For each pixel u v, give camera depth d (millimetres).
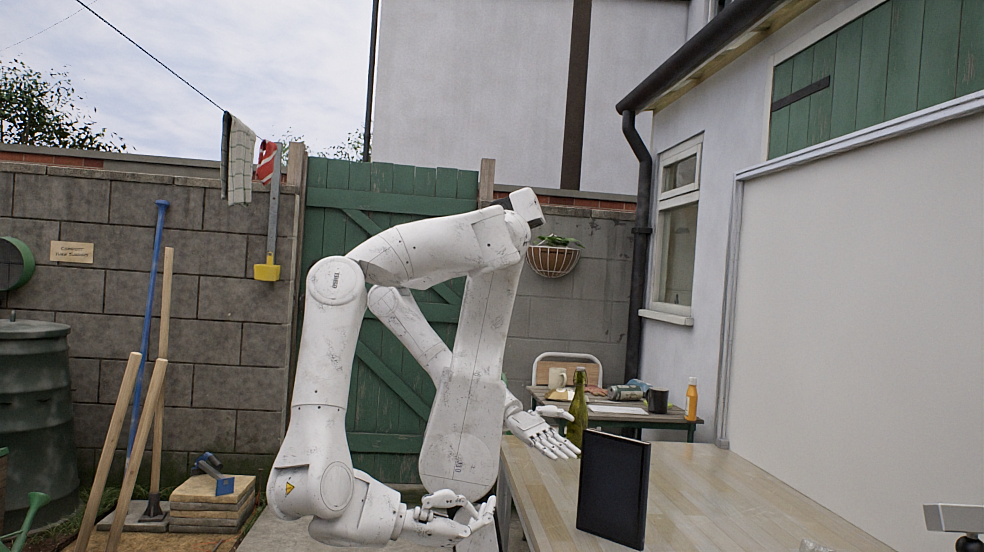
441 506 935
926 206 1297
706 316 2605
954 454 1188
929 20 1507
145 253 3181
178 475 3218
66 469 2842
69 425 2883
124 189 3165
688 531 1346
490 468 1228
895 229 1380
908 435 1304
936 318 1252
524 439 1395
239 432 3246
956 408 1191
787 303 1782
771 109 2193
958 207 1217
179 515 2862
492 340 1271
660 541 1283
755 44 2346
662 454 1946
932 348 1257
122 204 3166
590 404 2623
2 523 2482
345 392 934
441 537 936
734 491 1635
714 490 1632
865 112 1712
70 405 2909
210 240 3212
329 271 974
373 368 3441
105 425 3178
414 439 3471
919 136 1329
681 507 1489
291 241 3254
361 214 3418
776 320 1833
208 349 3223
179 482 3219
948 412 1208
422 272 1031
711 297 2570
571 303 3411
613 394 2712
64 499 2820
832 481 1536
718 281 2518
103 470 1970
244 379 3244
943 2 1468
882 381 1389
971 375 1163
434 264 1027
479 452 1226
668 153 3196
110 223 3164
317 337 936
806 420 1657
